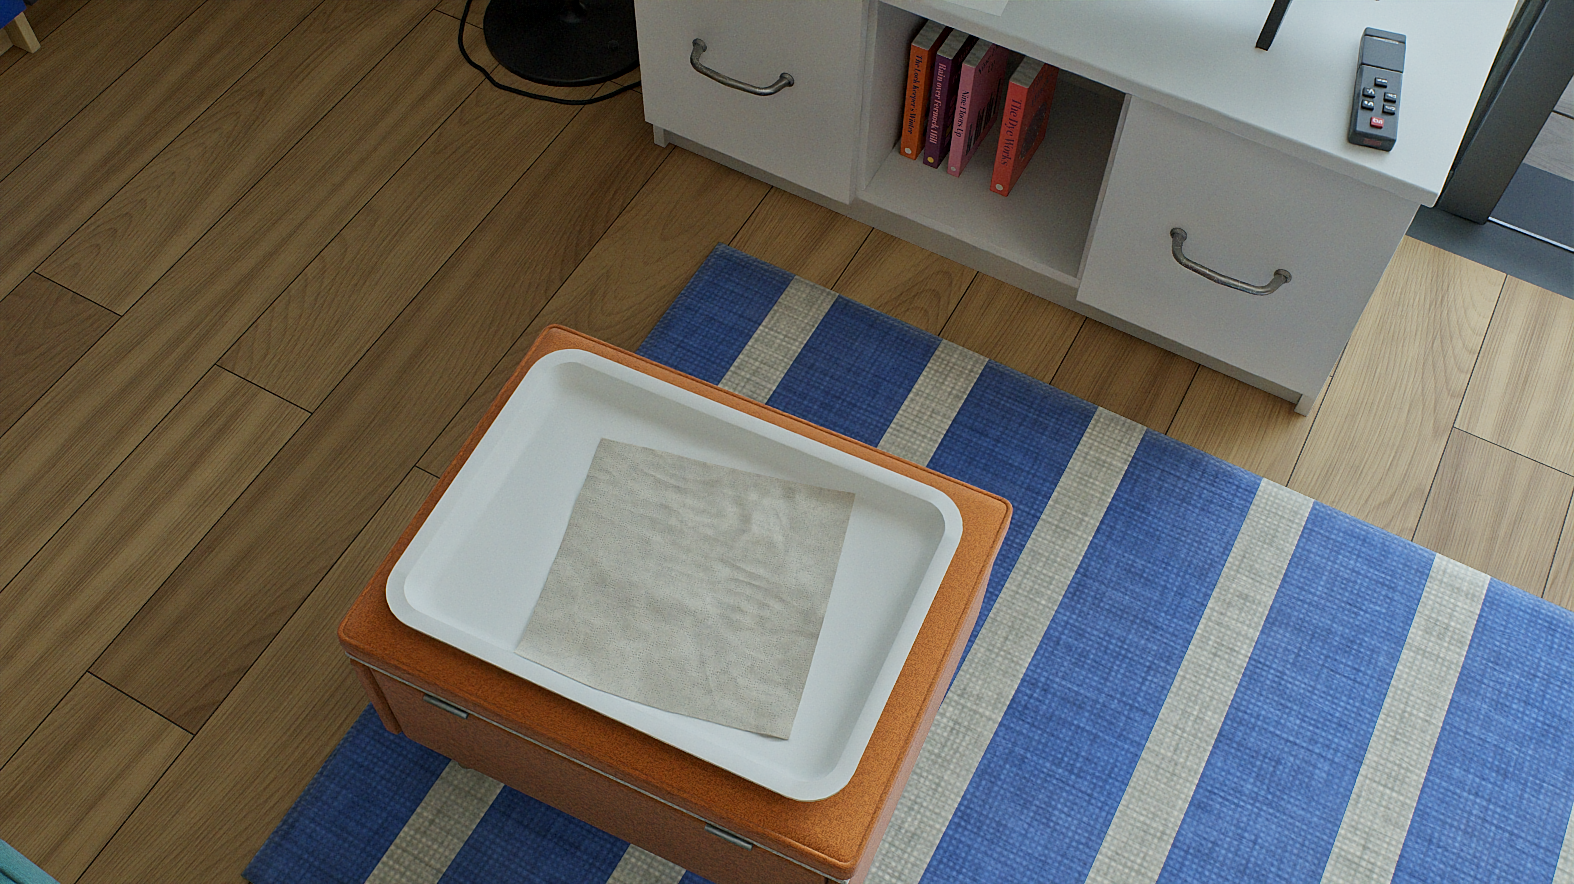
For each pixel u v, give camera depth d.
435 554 1.336
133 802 1.601
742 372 1.916
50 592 1.738
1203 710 1.672
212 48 2.245
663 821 1.316
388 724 1.464
